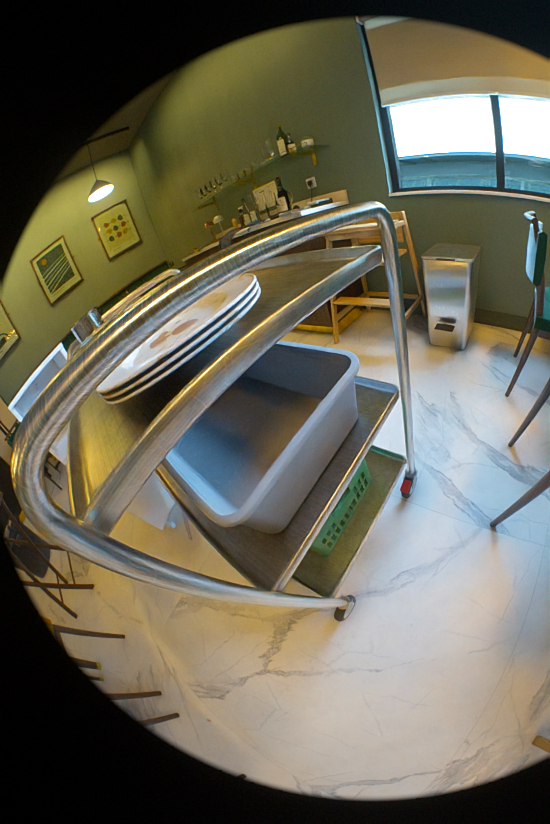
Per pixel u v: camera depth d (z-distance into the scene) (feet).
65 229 3.617
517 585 2.048
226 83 2.232
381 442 3.695
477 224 3.883
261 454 1.769
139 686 1.097
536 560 2.171
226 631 2.024
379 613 2.149
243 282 0.947
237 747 0.837
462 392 4.100
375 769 0.769
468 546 2.492
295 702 1.437
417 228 4.519
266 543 1.315
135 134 3.378
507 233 3.716
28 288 3.022
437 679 1.536
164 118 2.988
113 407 0.735
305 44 1.413
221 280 0.469
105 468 0.493
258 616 2.187
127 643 1.575
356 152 3.608
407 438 2.311
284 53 1.607
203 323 0.652
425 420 3.835
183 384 0.695
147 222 7.307
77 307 5.770
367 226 3.481
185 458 1.858
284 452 1.150
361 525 2.332
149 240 7.878
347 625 2.088
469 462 3.222
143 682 1.179
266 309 0.971
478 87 1.749
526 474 2.918
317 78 2.234
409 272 5.417
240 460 1.758
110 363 0.299
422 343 5.227
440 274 3.888
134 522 3.162
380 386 2.039
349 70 2.003
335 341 5.691
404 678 1.601
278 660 1.808
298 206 4.662
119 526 3.098
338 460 1.658
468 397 4.003
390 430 3.817
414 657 1.754
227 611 2.214
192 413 0.565
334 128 3.248
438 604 2.117
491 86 1.634
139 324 0.331
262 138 3.723
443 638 1.848
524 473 2.935
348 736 1.127
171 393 0.676
